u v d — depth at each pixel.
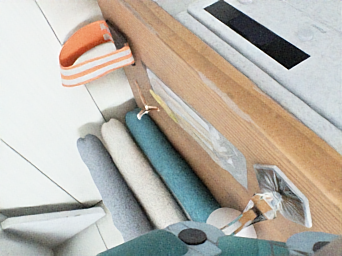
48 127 0.611
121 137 0.575
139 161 0.540
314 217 0.220
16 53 0.466
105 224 0.907
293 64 0.292
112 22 0.460
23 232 0.731
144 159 0.553
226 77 0.261
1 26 0.426
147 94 0.528
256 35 0.324
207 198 0.475
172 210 0.483
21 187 0.695
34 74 0.509
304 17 0.333
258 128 0.225
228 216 0.368
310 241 0.064
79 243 0.882
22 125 0.570
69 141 0.675
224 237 0.067
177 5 0.449
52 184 0.753
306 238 0.066
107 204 0.521
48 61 0.506
